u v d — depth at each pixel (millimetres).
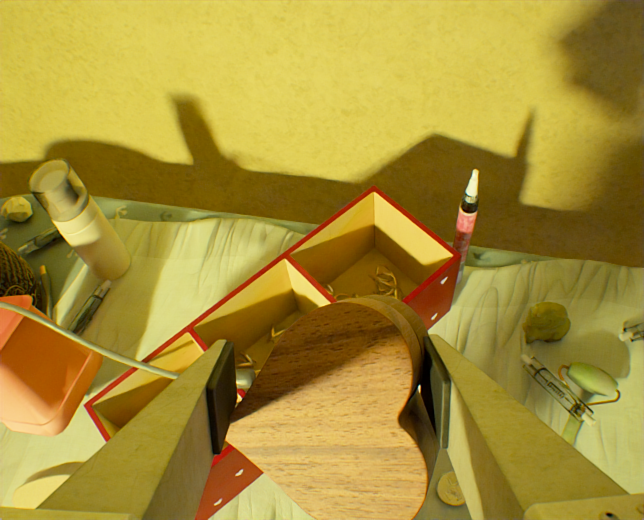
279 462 150
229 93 569
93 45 549
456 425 130
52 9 518
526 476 92
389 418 142
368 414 143
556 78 464
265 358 459
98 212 473
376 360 142
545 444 102
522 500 85
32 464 432
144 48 540
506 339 459
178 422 116
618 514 75
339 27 475
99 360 445
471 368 139
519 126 519
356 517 144
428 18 447
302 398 148
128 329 496
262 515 400
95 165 727
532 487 89
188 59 541
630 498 78
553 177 562
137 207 576
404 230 442
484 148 553
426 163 591
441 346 156
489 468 102
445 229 676
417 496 139
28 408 392
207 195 728
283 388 150
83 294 519
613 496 79
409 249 455
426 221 672
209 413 137
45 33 547
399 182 625
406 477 140
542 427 108
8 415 416
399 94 522
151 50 541
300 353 148
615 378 432
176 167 693
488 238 671
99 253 489
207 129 622
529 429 108
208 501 372
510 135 531
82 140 688
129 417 407
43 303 520
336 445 146
